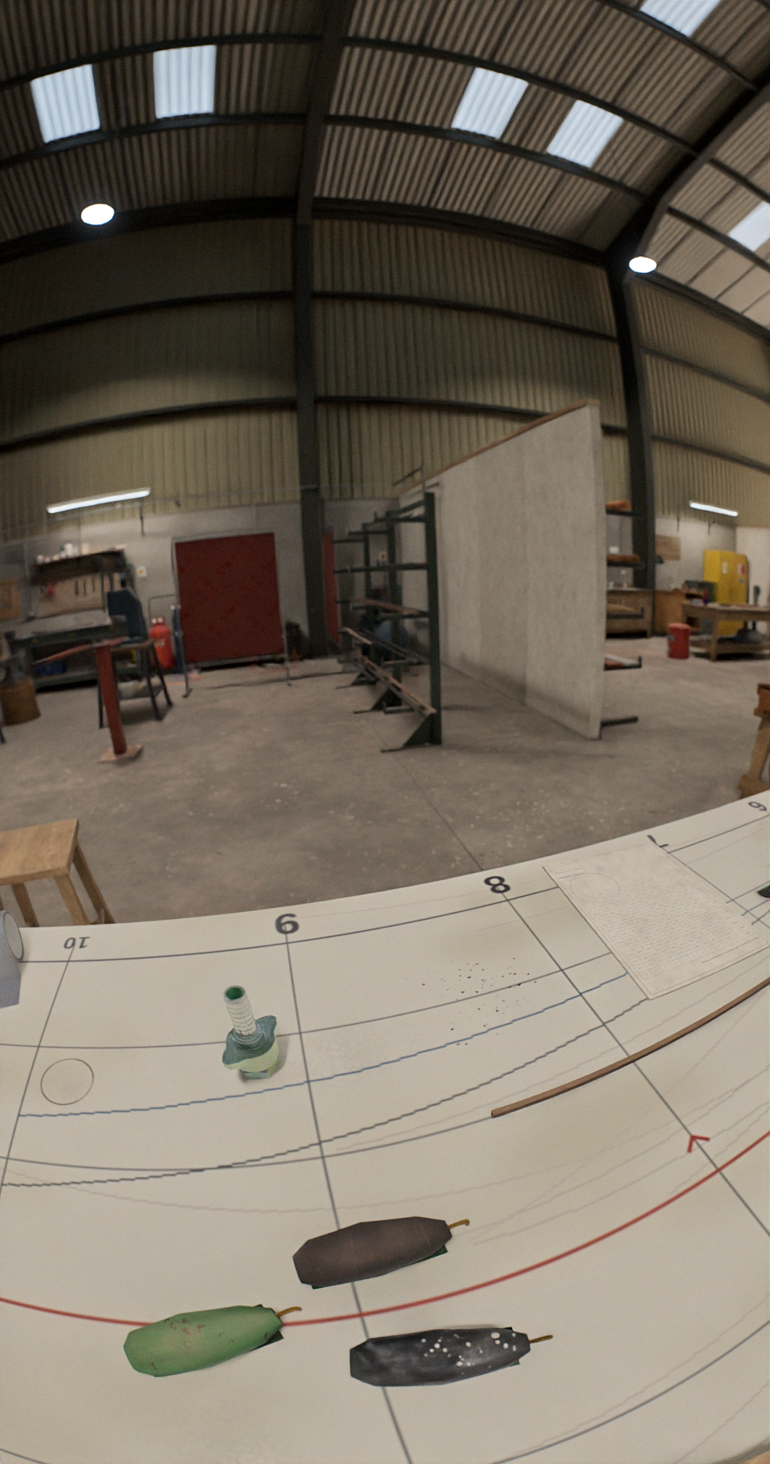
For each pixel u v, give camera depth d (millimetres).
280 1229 249
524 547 4038
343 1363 140
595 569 3159
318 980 533
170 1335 127
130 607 4458
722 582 8711
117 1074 381
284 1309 181
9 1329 97
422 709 3501
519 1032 441
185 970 541
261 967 552
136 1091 365
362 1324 172
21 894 1287
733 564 8666
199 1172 292
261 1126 345
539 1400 97
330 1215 264
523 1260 214
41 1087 342
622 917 590
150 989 504
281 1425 85
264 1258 222
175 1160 300
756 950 478
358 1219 260
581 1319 155
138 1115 339
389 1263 202
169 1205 256
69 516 5809
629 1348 120
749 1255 157
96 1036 424
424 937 600
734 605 6721
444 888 698
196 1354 118
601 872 694
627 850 741
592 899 635
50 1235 197
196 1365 113
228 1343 134
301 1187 288
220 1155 312
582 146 3890
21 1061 368
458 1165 305
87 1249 196
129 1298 165
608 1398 85
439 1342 138
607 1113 331
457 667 5967
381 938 602
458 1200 273
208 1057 418
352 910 660
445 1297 191
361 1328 169
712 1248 177
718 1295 136
